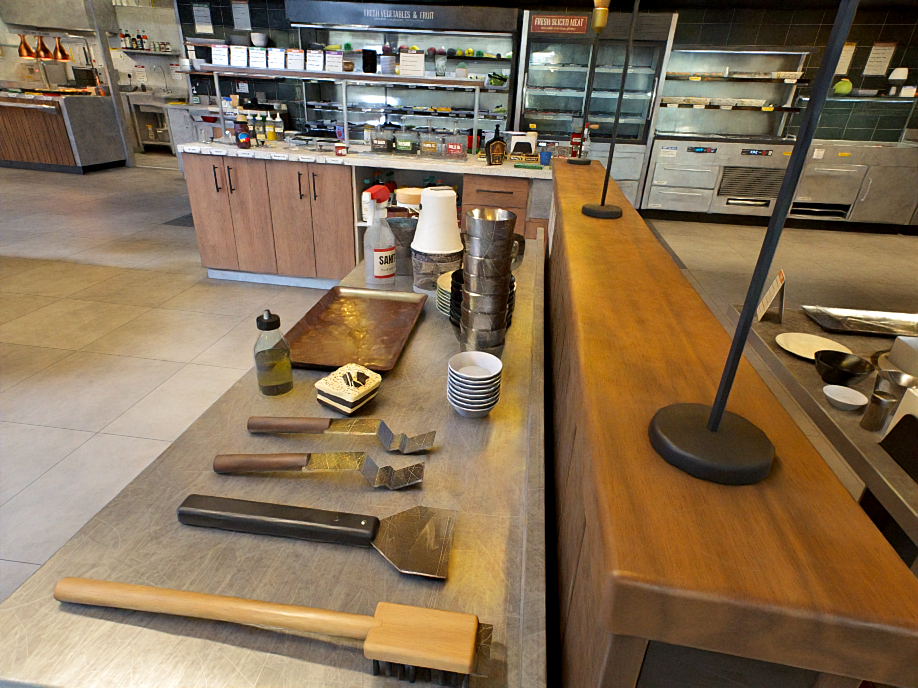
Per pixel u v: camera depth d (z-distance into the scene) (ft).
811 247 17.418
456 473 2.229
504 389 2.859
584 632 1.174
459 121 21.946
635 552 0.843
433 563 1.760
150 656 1.501
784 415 1.224
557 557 1.804
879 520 4.812
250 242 11.827
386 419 2.560
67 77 30.156
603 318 1.691
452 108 20.655
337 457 2.153
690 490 0.980
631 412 1.205
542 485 1.992
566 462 1.814
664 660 0.935
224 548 1.837
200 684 1.439
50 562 1.768
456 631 1.454
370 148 12.221
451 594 1.708
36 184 20.767
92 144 23.352
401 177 12.262
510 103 20.263
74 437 7.043
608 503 0.939
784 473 1.038
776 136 20.313
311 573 1.758
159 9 27.949
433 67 21.247
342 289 3.946
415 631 1.456
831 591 0.799
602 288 1.944
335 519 1.866
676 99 19.665
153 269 12.914
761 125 20.372
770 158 18.733
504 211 2.647
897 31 19.108
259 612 1.520
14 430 7.134
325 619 1.493
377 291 3.922
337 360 3.036
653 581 0.801
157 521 1.935
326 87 22.159
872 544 0.887
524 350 3.290
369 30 20.972
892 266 15.779
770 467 1.015
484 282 2.588
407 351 3.210
